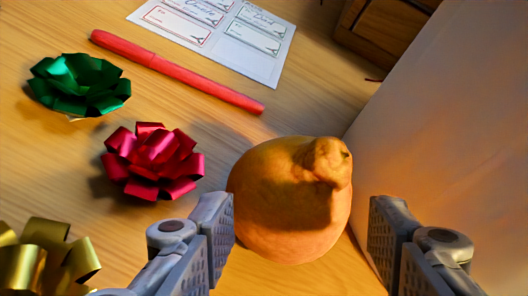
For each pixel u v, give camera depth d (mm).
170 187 188
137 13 314
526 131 147
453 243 99
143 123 209
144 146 190
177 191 187
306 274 206
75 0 294
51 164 190
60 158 194
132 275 169
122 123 227
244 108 280
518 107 149
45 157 191
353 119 339
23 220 166
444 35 195
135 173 182
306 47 403
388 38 415
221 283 183
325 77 373
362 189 237
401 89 222
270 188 164
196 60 304
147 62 266
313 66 379
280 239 167
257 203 166
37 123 203
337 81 378
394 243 110
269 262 202
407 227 110
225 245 135
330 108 336
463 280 85
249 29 374
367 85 399
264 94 310
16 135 193
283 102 313
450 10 200
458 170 173
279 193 163
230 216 143
